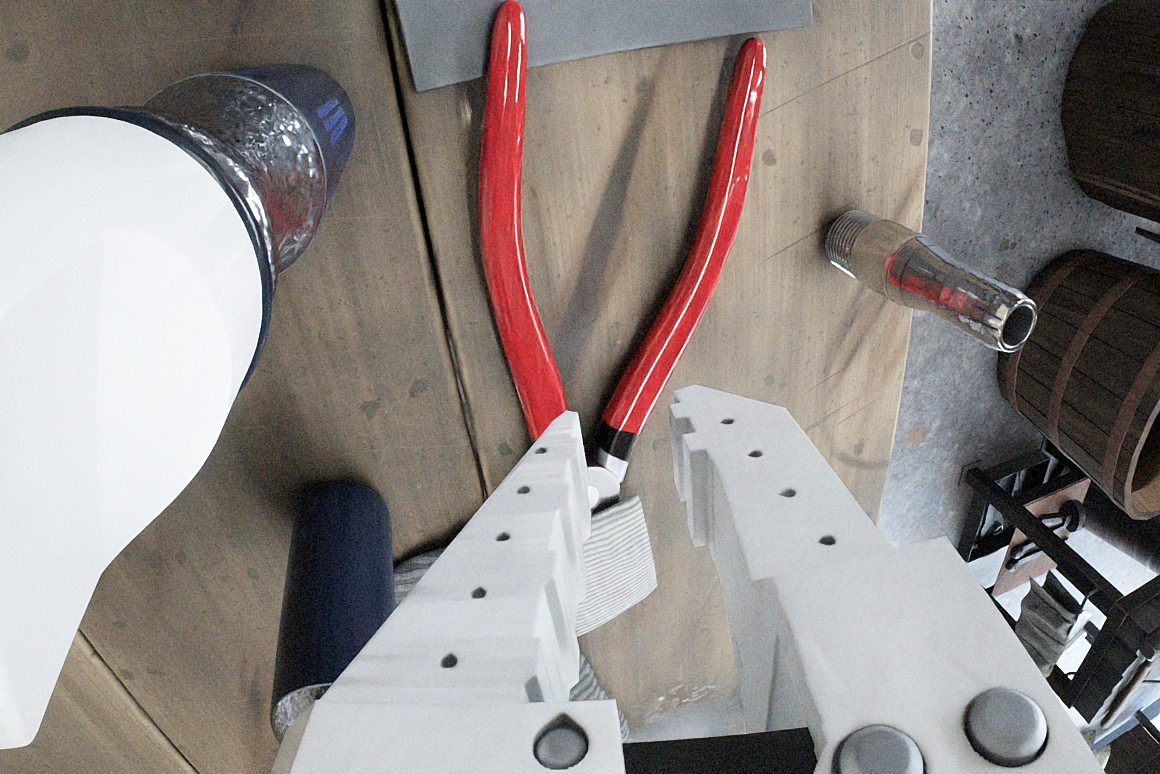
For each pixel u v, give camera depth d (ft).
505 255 0.553
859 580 0.172
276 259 0.193
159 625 0.711
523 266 0.567
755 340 0.716
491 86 0.487
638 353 0.660
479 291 0.617
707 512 0.320
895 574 0.171
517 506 0.287
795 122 0.607
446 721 0.167
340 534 0.591
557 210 0.598
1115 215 4.545
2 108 0.430
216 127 0.231
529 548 0.260
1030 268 4.557
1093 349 3.937
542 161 0.573
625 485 0.768
